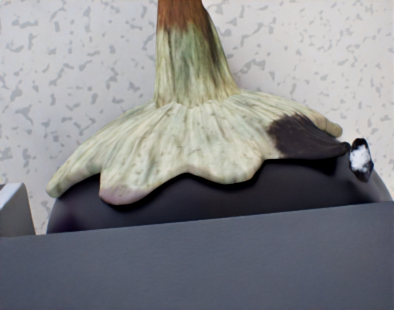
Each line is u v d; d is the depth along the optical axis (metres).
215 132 0.149
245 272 0.079
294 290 0.075
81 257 0.086
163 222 0.138
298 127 0.153
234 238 0.086
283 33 0.192
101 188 0.145
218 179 0.140
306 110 0.164
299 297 0.074
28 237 0.091
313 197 0.141
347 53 0.198
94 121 0.188
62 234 0.091
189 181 0.143
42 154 0.187
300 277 0.077
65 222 0.151
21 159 0.186
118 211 0.143
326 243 0.083
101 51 0.182
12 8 0.173
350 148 0.147
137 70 0.186
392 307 0.070
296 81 0.197
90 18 0.179
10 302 0.079
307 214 0.089
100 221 0.144
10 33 0.175
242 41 0.190
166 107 0.156
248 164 0.141
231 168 0.141
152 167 0.145
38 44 0.178
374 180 0.155
